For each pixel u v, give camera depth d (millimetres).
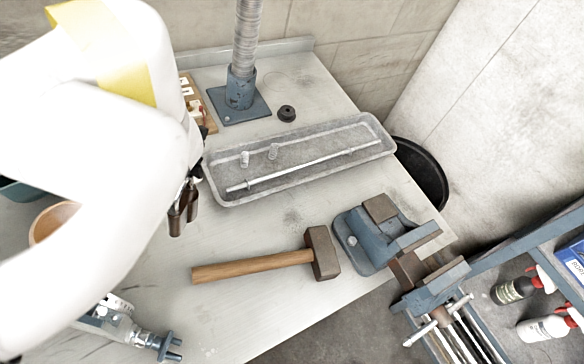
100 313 398
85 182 181
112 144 179
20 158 181
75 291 151
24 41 647
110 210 158
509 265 1229
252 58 713
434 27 1311
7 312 131
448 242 742
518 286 1027
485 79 1247
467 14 1233
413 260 621
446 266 549
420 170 1462
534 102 1121
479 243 1484
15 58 196
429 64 1444
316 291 612
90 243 151
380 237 607
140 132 184
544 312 1147
